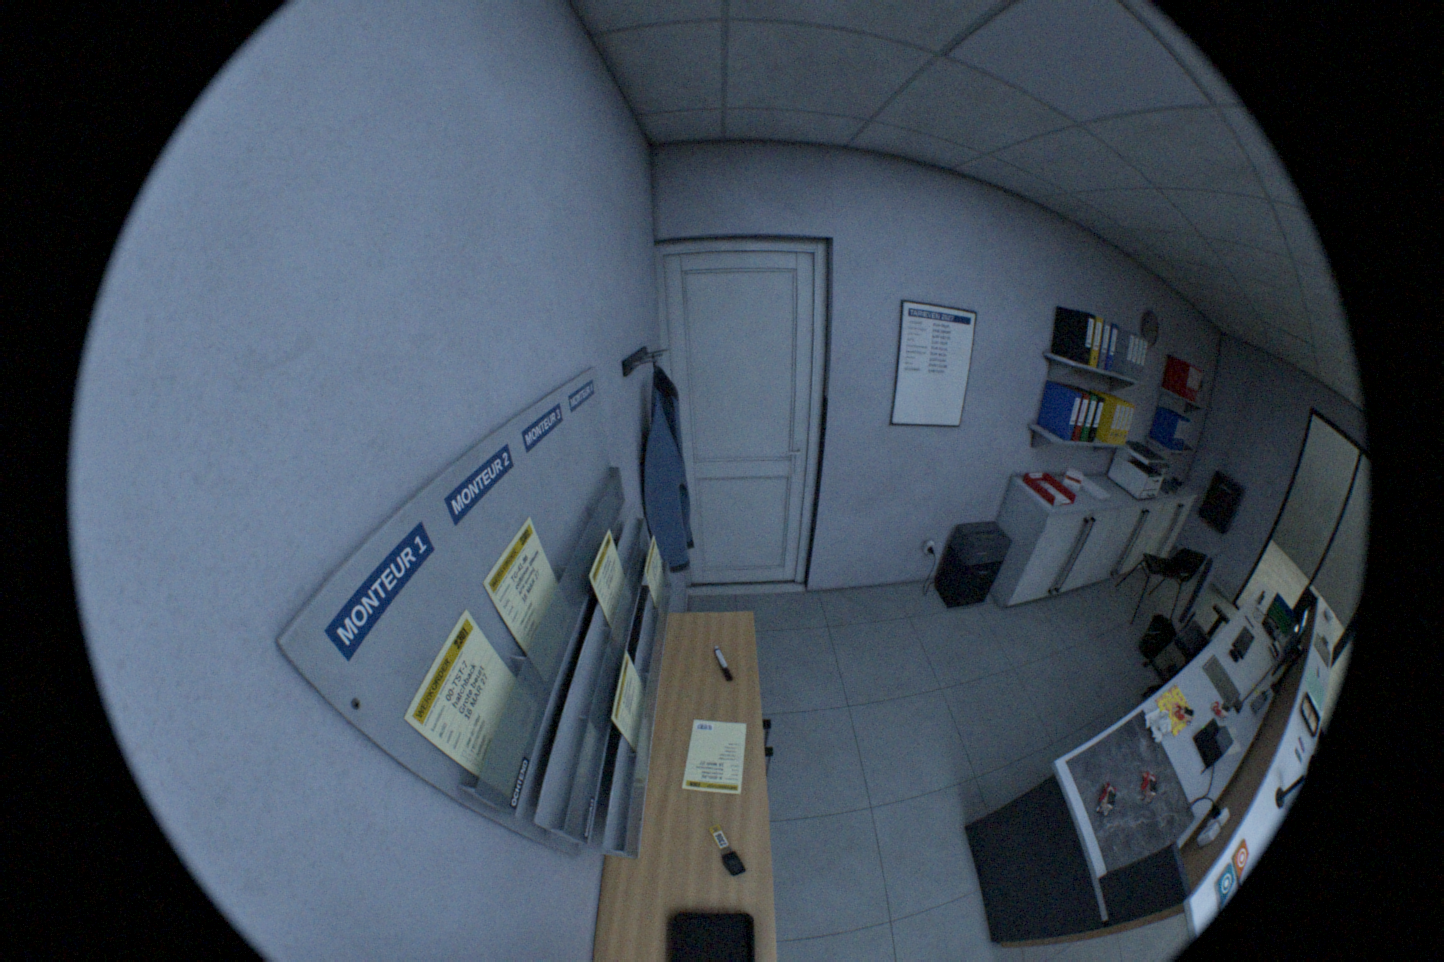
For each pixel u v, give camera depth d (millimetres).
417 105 149
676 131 1127
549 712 492
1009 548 2123
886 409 1914
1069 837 446
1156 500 1648
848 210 1404
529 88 317
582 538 719
